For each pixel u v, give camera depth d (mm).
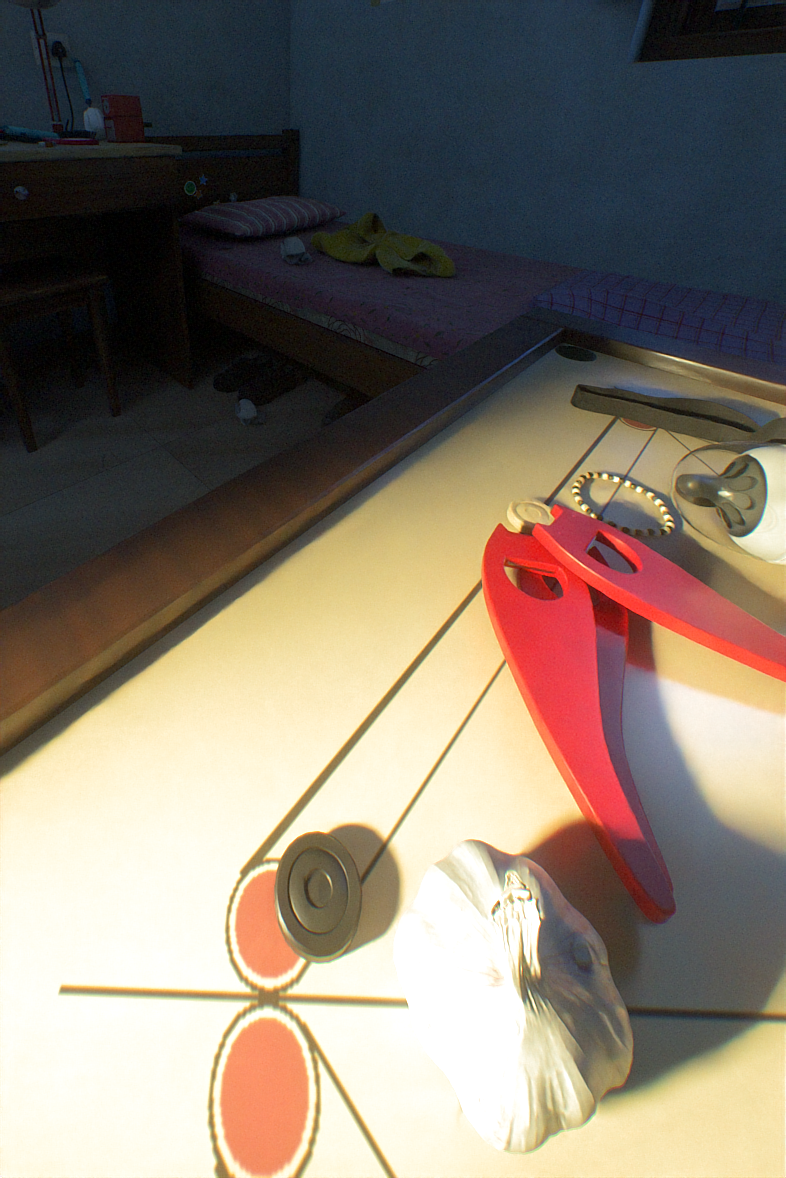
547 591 276
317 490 334
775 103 1076
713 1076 141
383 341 1073
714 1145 131
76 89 1563
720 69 1124
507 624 248
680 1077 140
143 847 184
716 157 1172
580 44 1304
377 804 196
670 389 506
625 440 424
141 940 163
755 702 232
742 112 1118
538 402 480
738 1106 136
